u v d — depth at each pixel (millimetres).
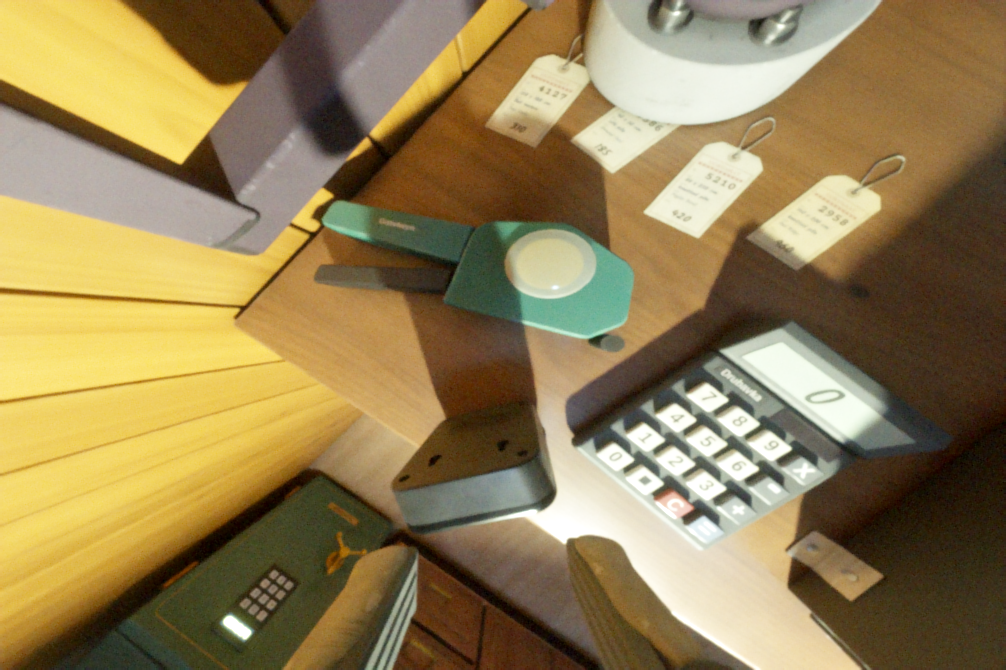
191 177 77
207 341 249
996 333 191
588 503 218
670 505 190
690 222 208
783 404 188
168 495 431
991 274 191
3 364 155
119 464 291
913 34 194
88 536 355
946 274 194
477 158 223
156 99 122
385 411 232
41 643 525
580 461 218
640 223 212
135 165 62
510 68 220
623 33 167
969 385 193
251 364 331
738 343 185
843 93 198
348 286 210
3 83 52
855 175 198
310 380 487
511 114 219
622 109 212
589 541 64
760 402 189
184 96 127
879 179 197
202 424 346
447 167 225
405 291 217
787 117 202
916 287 195
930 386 195
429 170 226
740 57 159
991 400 192
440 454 152
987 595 148
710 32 161
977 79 191
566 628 1115
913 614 159
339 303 235
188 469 412
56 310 153
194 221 80
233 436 440
